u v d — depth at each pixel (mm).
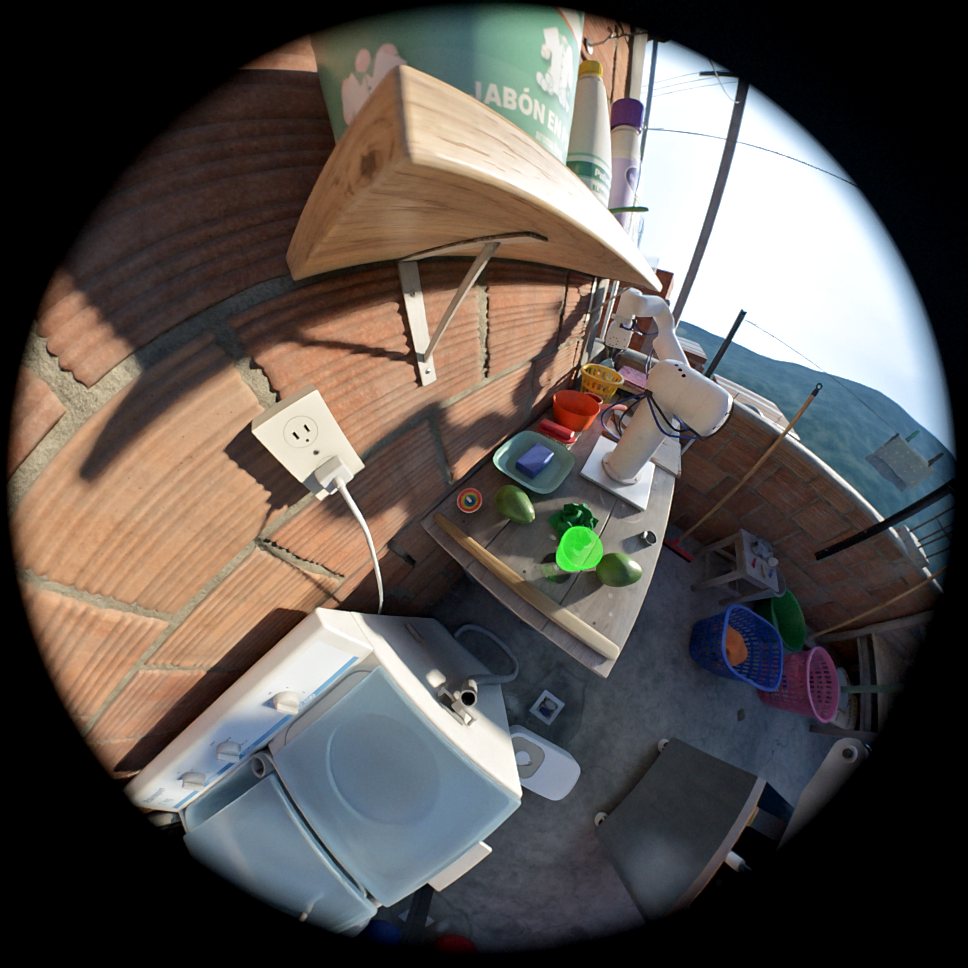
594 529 428
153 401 59
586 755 492
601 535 418
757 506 677
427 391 295
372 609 511
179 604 106
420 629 567
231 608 170
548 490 464
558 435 578
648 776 322
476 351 318
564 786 366
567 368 669
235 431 125
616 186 138
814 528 420
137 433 54
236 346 99
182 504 101
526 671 786
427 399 303
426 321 218
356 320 164
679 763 288
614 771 413
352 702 227
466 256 200
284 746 141
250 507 165
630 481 478
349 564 348
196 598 127
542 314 387
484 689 479
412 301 189
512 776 165
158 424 68
